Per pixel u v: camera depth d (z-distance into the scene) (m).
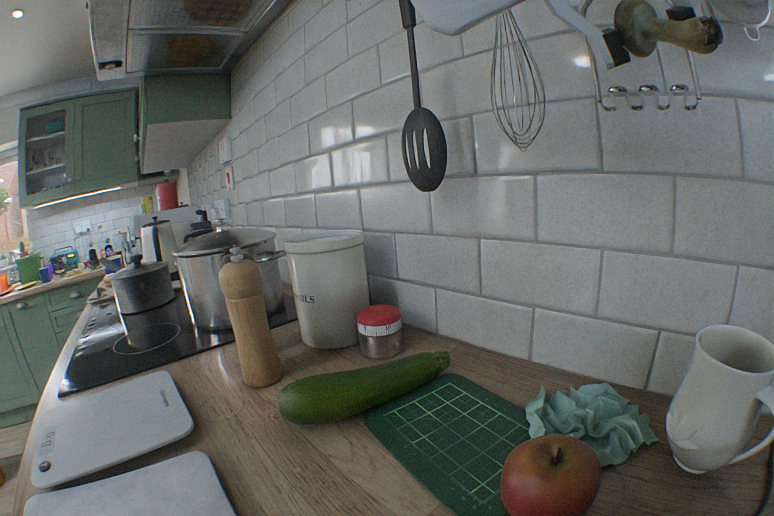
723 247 0.178
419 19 0.361
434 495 0.199
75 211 1.674
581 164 0.273
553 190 0.303
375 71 0.444
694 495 0.115
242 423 0.294
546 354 0.345
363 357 0.430
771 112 0.106
